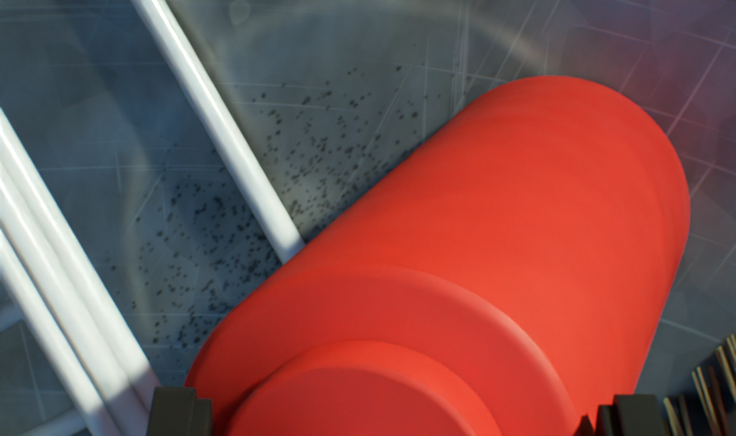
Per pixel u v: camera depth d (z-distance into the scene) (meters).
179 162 0.413
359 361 0.232
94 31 0.411
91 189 0.420
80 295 0.312
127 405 0.308
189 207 0.415
